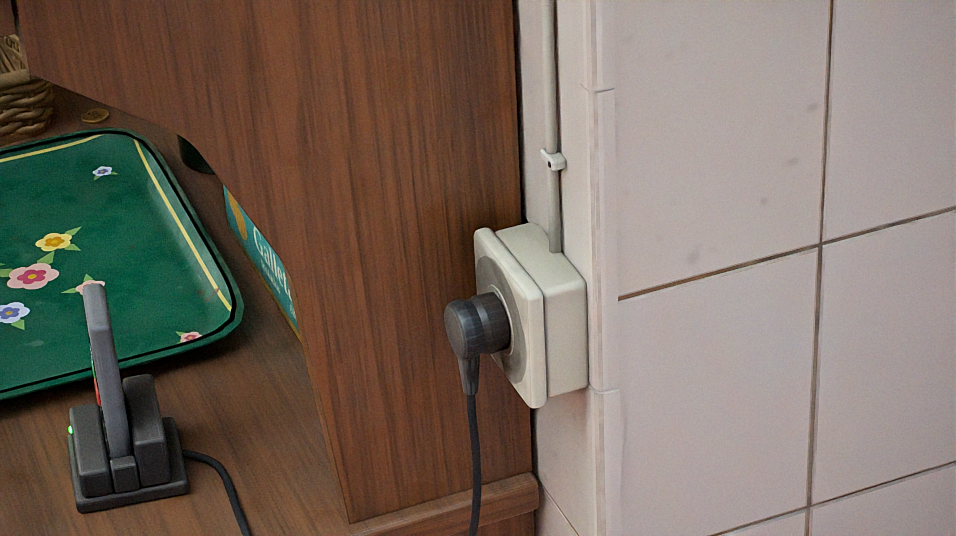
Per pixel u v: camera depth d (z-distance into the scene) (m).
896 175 1.285
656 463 1.326
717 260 1.264
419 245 1.300
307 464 1.444
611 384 1.278
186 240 1.677
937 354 1.374
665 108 1.194
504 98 1.271
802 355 1.328
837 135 1.252
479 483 1.339
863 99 1.246
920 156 1.285
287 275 1.287
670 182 1.221
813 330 1.322
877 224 1.299
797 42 1.207
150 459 1.398
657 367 1.287
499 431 1.397
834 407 1.362
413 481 1.390
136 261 1.669
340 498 1.386
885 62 1.239
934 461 1.422
